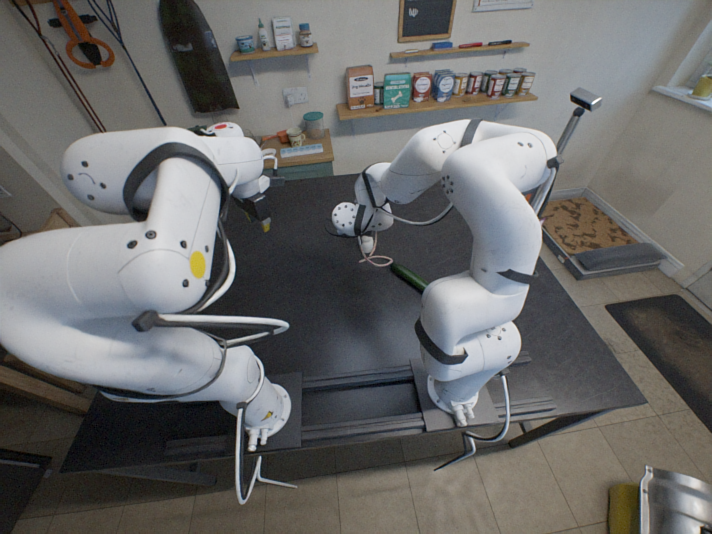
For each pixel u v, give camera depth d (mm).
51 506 1235
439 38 1490
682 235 1798
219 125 554
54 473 1321
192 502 1227
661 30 1599
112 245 213
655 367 1500
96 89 1472
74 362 238
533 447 1295
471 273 417
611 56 1676
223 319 265
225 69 1443
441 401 673
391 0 1365
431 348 430
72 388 1524
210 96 1507
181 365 319
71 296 213
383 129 1845
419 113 1796
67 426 1463
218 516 1190
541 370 753
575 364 758
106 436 700
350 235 777
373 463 1291
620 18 1532
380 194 673
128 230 220
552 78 1734
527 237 334
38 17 1236
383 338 843
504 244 344
